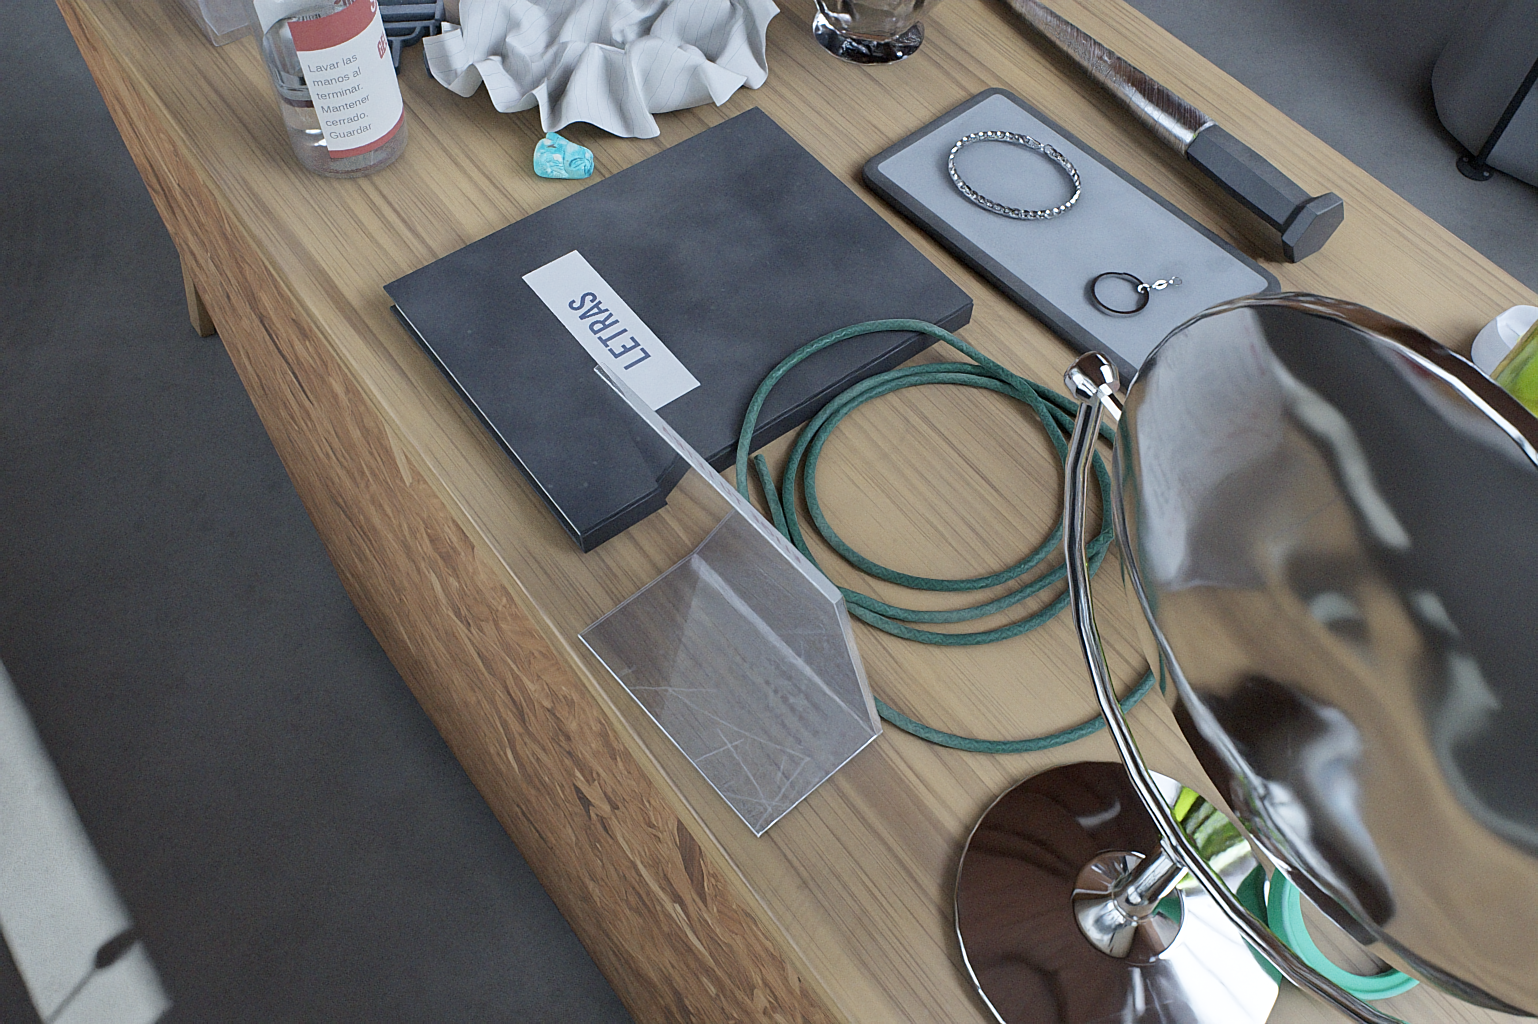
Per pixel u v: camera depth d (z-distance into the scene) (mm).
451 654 901
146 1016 1279
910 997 448
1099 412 346
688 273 609
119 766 1421
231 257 769
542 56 714
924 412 589
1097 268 631
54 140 1964
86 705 1459
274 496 1622
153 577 1552
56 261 1827
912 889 469
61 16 2128
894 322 590
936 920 463
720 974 638
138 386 1710
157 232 1864
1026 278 627
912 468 571
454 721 1186
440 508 602
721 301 600
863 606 526
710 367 578
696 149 656
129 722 1449
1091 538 554
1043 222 648
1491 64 1947
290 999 1293
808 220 631
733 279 608
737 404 567
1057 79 721
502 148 676
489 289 600
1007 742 496
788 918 462
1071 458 363
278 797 1408
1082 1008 438
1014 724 506
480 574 606
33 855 1363
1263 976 449
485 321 589
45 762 1420
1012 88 716
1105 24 750
